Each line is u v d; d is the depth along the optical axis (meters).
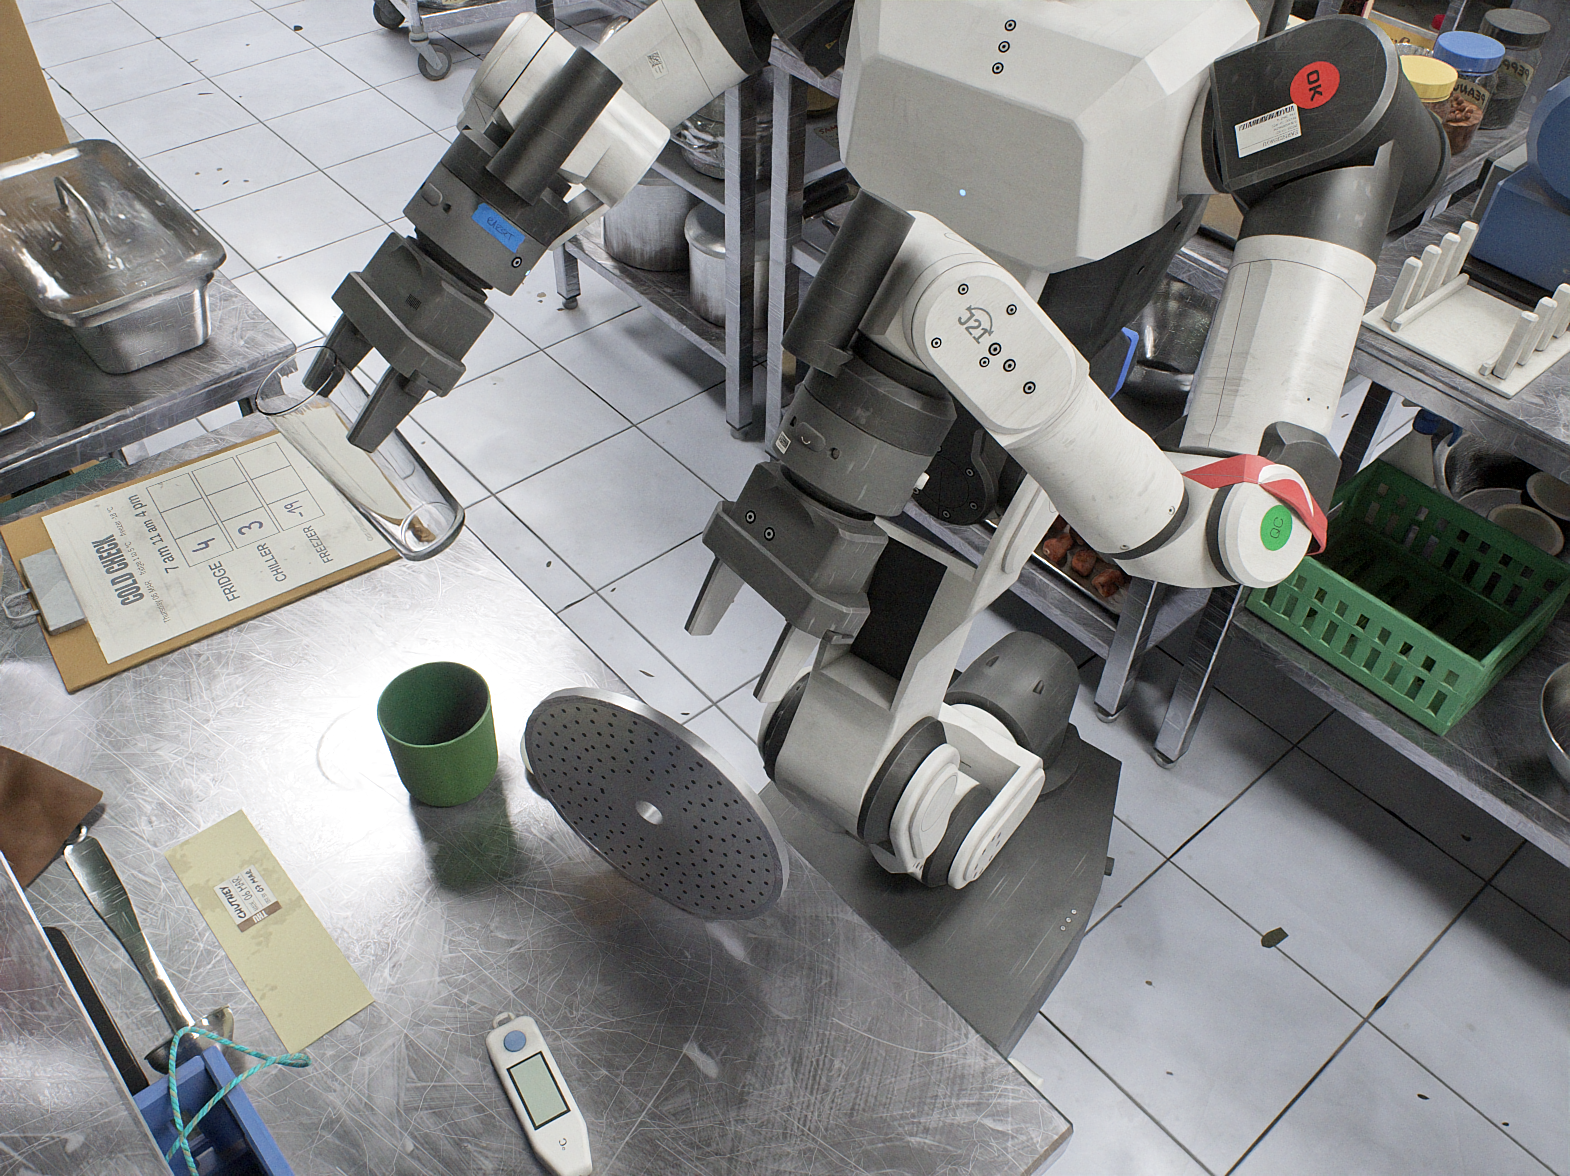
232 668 1.081
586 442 2.623
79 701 1.053
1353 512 1.918
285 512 1.205
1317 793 2.065
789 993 0.892
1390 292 1.520
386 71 3.760
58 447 1.257
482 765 0.964
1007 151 0.920
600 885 0.947
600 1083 0.845
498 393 2.727
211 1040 0.818
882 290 0.731
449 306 0.854
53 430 1.256
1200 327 1.979
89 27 3.916
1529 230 1.486
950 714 1.722
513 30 0.825
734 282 2.377
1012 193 0.938
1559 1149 1.682
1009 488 1.188
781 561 0.777
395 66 3.784
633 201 2.607
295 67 3.763
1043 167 0.910
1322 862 1.976
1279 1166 1.659
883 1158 0.816
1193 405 0.887
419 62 3.663
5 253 1.285
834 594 0.773
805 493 0.761
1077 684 1.804
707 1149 0.817
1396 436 2.700
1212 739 2.135
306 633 1.109
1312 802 2.052
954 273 0.682
